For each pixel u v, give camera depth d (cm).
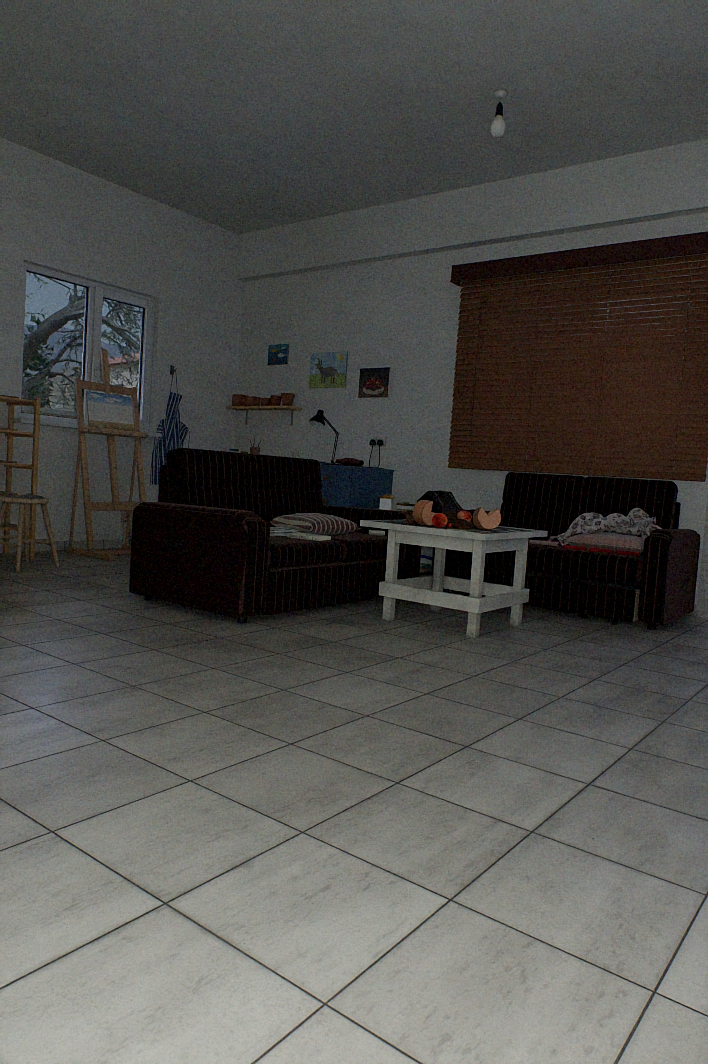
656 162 459.2
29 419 545.8
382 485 583.3
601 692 268.7
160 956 108.5
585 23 340.3
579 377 495.3
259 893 126.5
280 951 111.5
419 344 577.9
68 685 234.9
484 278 530.2
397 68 389.1
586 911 127.5
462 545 351.4
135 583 385.7
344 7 340.8
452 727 219.5
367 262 606.4
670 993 107.6
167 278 626.8
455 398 552.0
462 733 214.8
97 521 594.4
